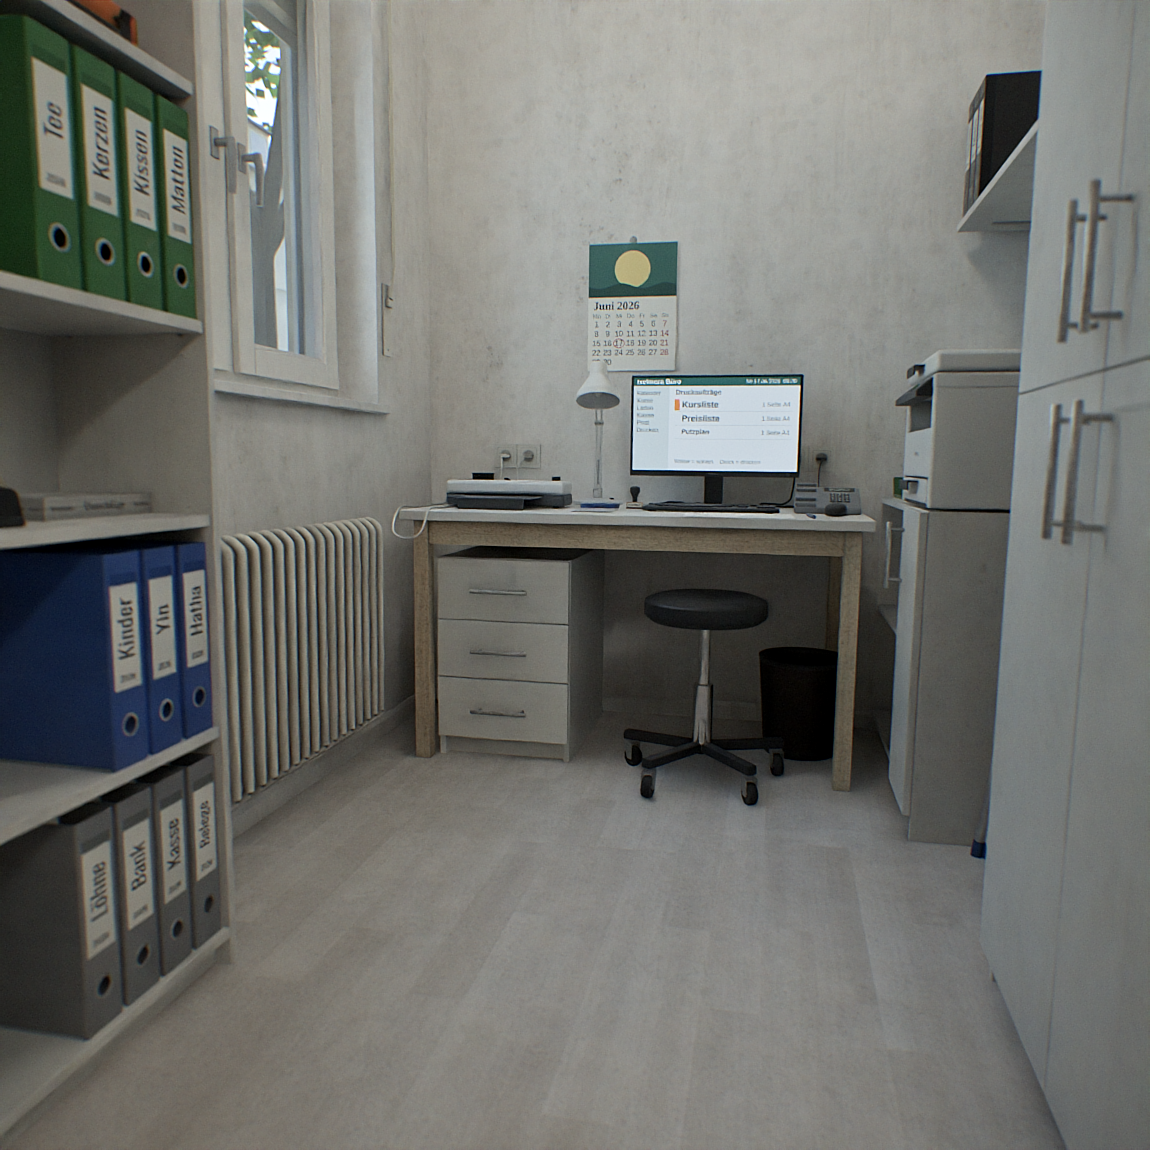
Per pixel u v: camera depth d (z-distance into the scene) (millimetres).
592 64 3040
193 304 1462
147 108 1340
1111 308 1079
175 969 1475
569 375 3183
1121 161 1066
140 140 1327
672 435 2952
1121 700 1003
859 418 3008
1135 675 967
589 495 3221
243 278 2318
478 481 2847
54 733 1341
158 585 1403
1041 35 2767
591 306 3129
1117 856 997
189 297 1451
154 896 1422
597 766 2689
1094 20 1179
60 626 1316
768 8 2911
